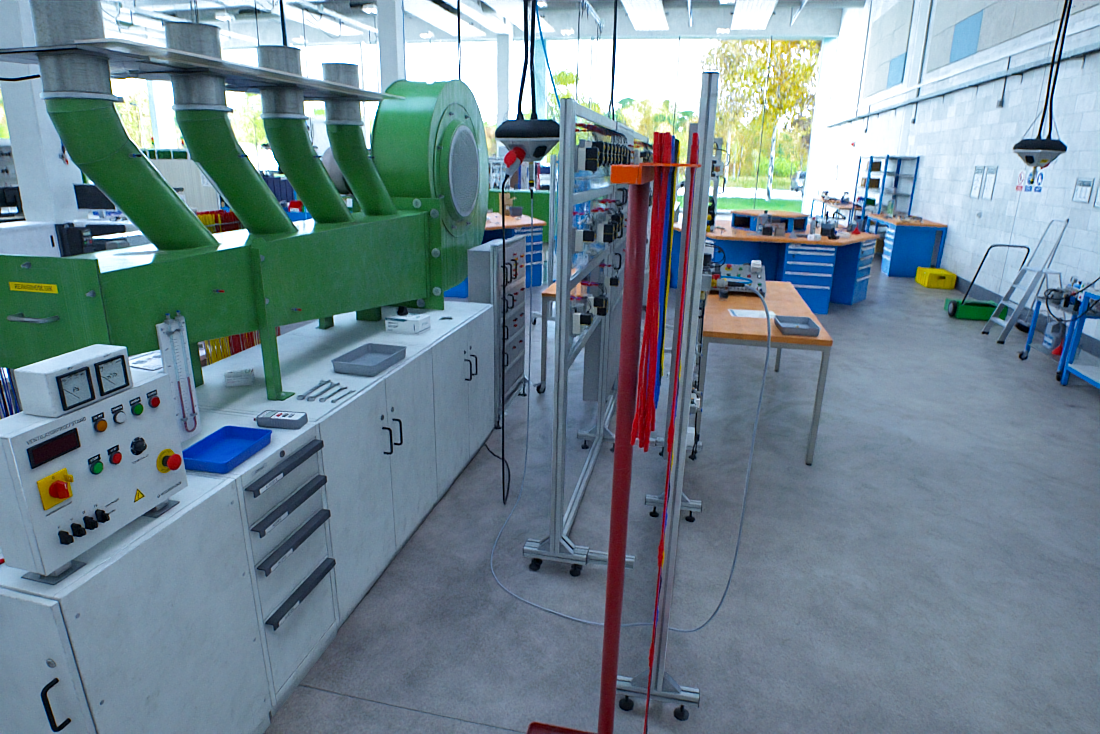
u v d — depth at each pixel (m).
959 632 2.474
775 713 2.097
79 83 1.605
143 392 1.464
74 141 1.659
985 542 3.088
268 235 2.422
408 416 2.854
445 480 3.385
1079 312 5.263
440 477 3.309
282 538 1.997
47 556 1.256
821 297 7.814
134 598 1.439
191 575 1.614
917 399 5.027
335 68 2.818
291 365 2.716
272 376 2.293
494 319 4.075
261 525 1.861
